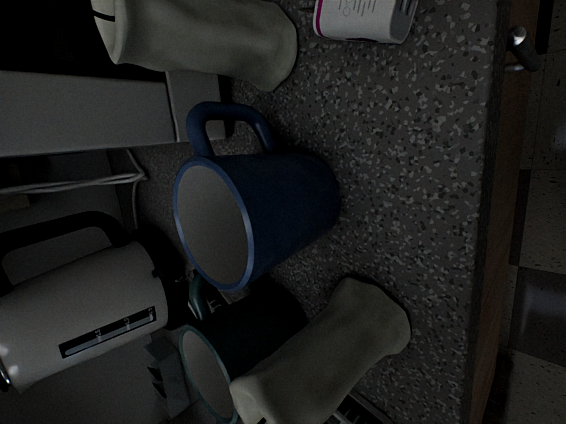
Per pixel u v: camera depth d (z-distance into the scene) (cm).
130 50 14.1
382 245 19.2
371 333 17.5
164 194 41.4
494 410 77.9
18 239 34.4
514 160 60.9
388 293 19.8
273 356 15.4
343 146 19.4
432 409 19.7
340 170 20.1
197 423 44.8
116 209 58.2
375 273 20.2
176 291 41.8
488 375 73.0
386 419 22.3
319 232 19.6
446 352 18.0
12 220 47.1
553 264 83.8
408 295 18.8
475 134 14.2
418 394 20.1
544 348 90.3
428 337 18.6
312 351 15.4
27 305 33.5
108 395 61.2
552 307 86.4
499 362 93.1
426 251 17.3
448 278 16.8
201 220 20.2
